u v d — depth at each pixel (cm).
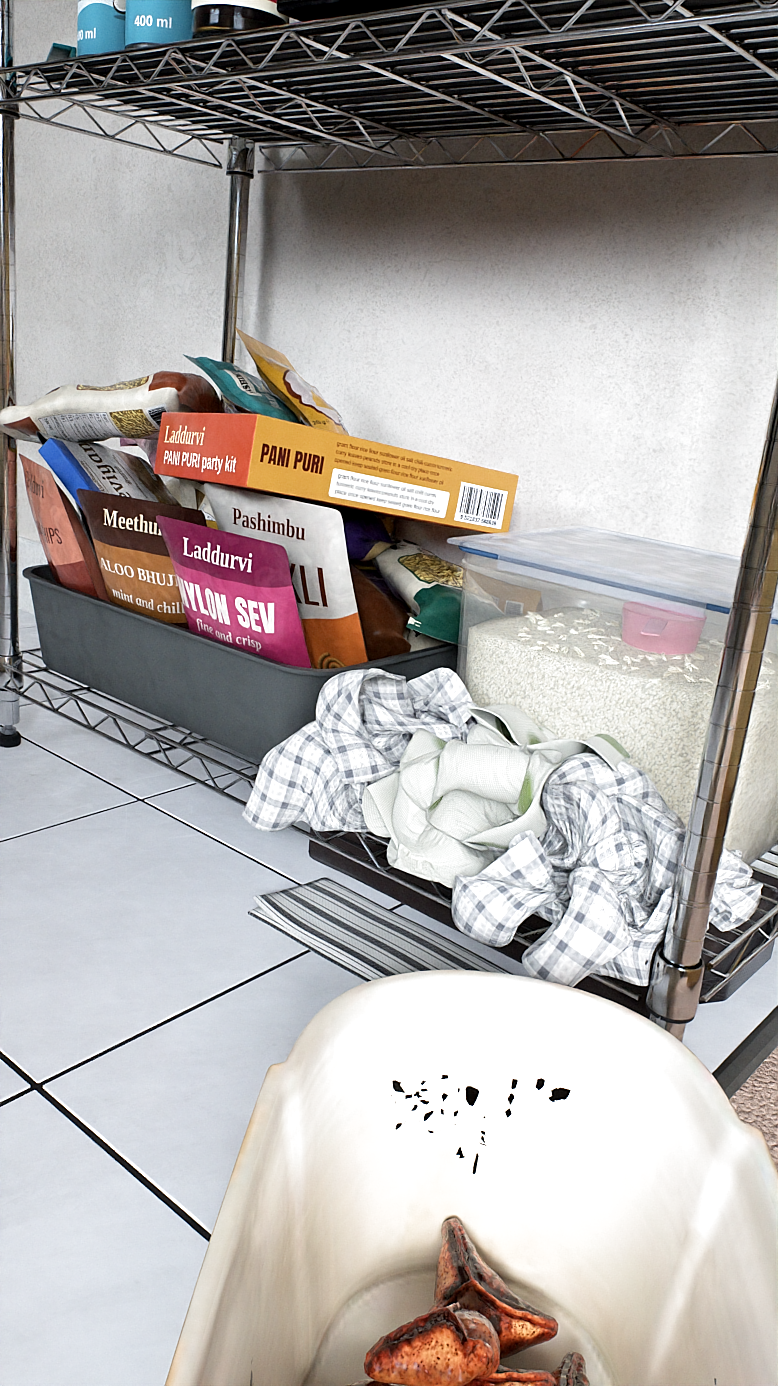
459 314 120.0
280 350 138.8
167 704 107.7
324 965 88.9
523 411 116.8
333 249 130.2
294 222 133.5
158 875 100.8
